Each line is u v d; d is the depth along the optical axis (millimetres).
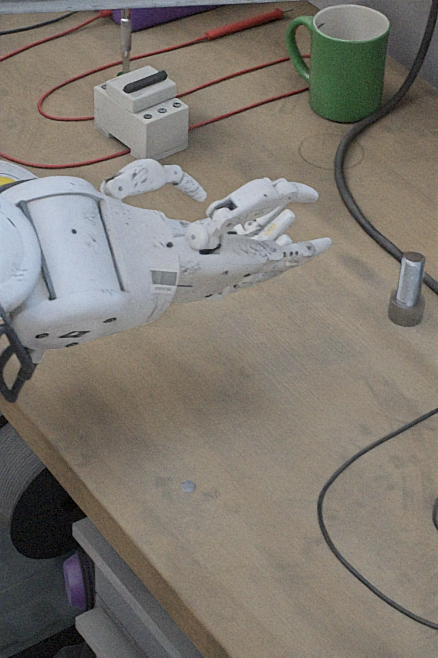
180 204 1447
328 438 1209
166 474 1171
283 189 1064
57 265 956
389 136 1553
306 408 1235
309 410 1233
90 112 1565
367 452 1198
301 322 1319
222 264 1064
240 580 1092
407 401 1246
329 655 1044
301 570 1102
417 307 1309
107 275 971
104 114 1516
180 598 1081
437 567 1110
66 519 1929
